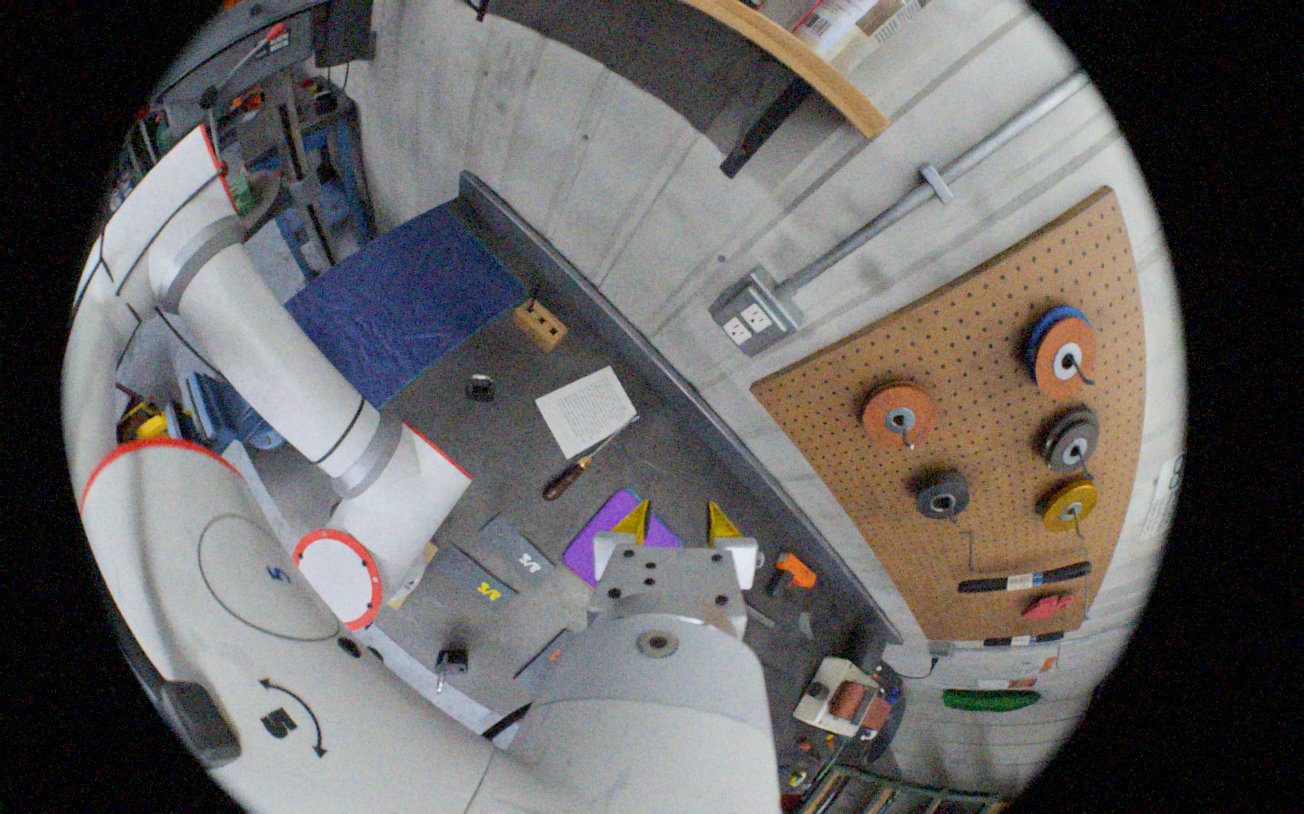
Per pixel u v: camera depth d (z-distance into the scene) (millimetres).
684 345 636
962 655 606
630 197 478
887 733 1038
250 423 316
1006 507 300
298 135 395
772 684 615
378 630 922
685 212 442
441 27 346
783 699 610
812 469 638
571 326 696
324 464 238
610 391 687
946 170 175
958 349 276
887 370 369
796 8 157
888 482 475
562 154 484
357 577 244
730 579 141
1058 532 190
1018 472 263
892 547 559
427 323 569
